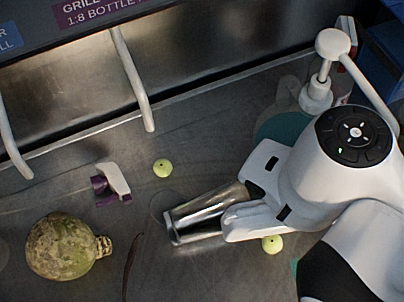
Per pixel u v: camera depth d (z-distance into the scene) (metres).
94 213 0.802
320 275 0.362
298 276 0.393
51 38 0.445
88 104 0.750
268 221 0.546
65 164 0.823
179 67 0.775
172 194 0.819
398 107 0.910
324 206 0.426
